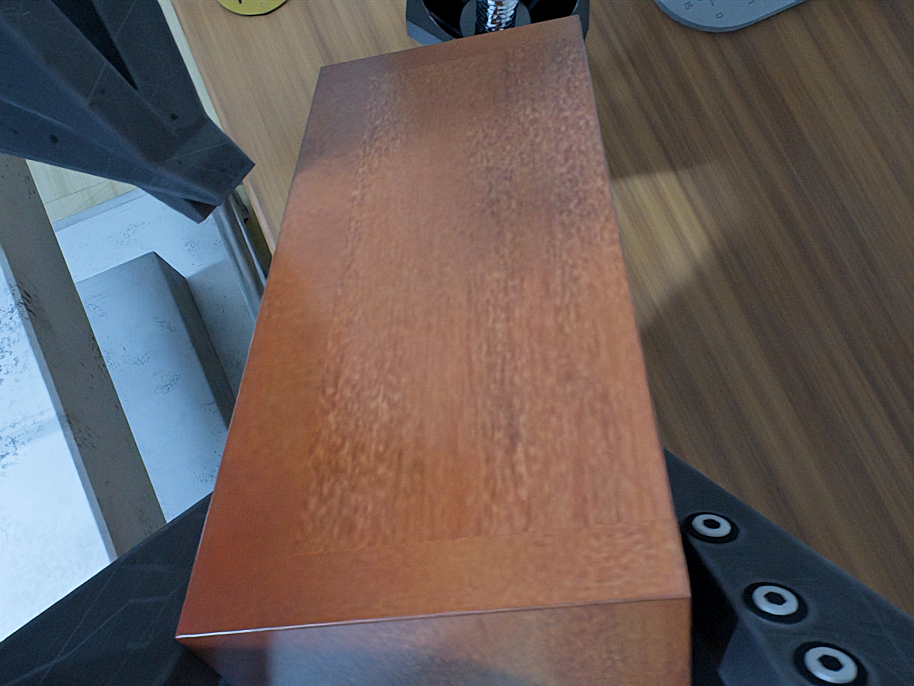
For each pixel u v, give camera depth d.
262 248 1.094
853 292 0.259
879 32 0.279
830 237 0.263
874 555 0.241
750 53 0.277
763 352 0.254
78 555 0.202
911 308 0.258
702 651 0.095
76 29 0.093
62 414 0.211
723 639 0.080
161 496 0.777
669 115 0.271
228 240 0.358
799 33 0.279
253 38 0.275
